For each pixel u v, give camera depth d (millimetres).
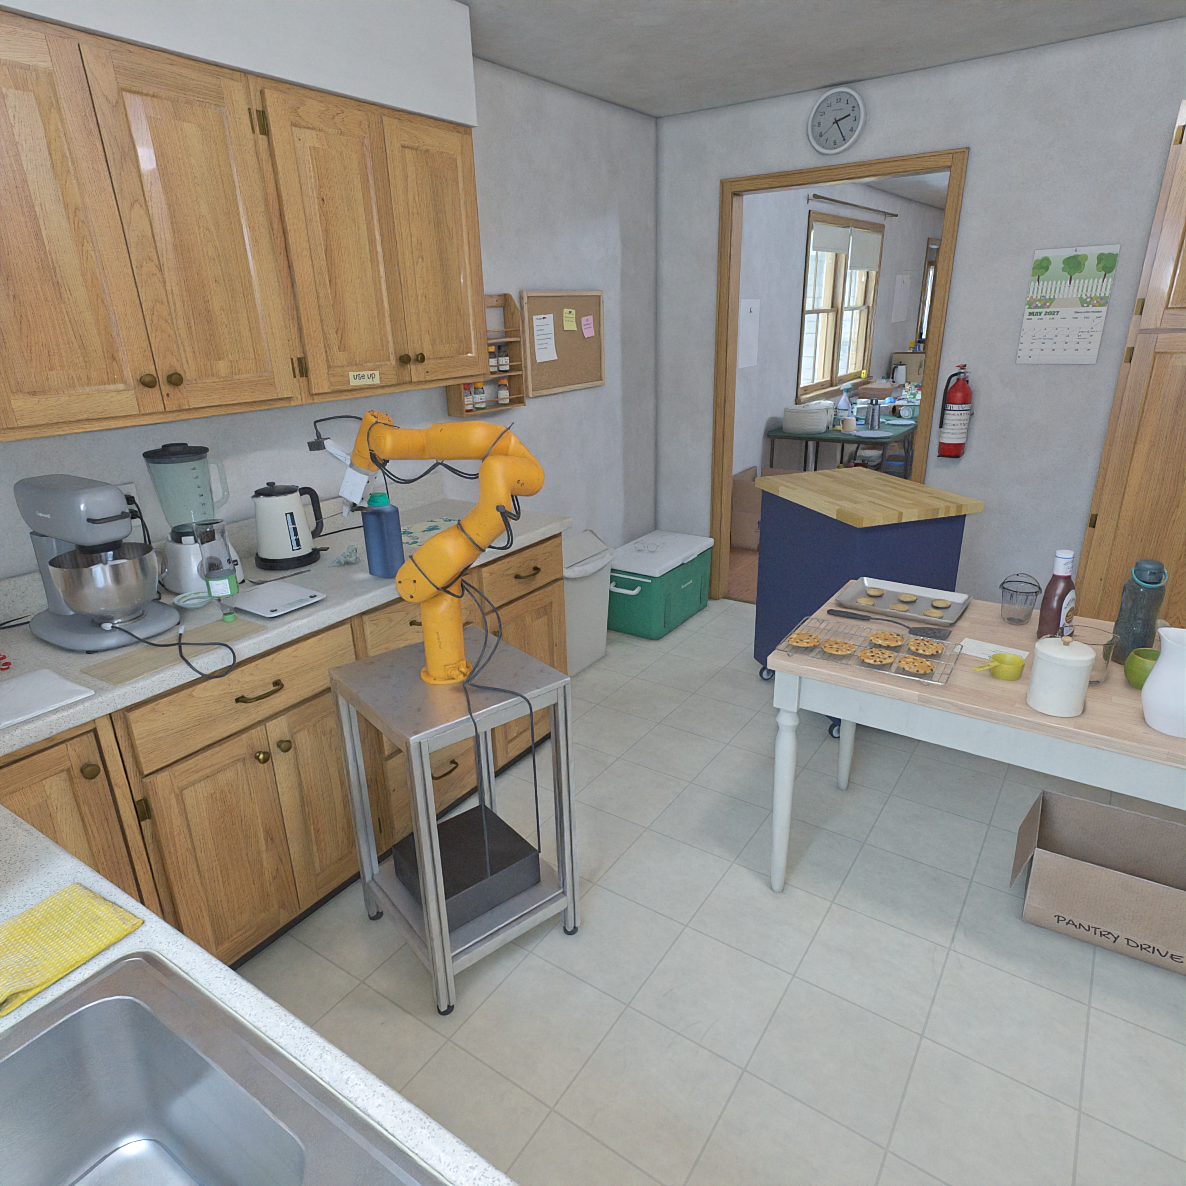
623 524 4266
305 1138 713
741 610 4321
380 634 2132
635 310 3993
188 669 1669
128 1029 876
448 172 2417
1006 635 2099
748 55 2921
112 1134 899
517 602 2611
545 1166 1578
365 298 2244
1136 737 1613
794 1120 1652
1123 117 2914
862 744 3000
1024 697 1779
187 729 1721
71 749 1550
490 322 3140
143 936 949
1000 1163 1571
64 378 1669
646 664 3706
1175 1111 1668
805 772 2832
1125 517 2895
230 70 1859
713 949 2076
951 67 3150
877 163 3375
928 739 1873
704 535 4410
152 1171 882
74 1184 868
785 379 5823
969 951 2057
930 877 2315
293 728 1951
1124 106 2904
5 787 1470
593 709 3308
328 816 2097
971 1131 1628
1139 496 2849
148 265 1761
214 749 1783
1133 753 1600
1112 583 2980
